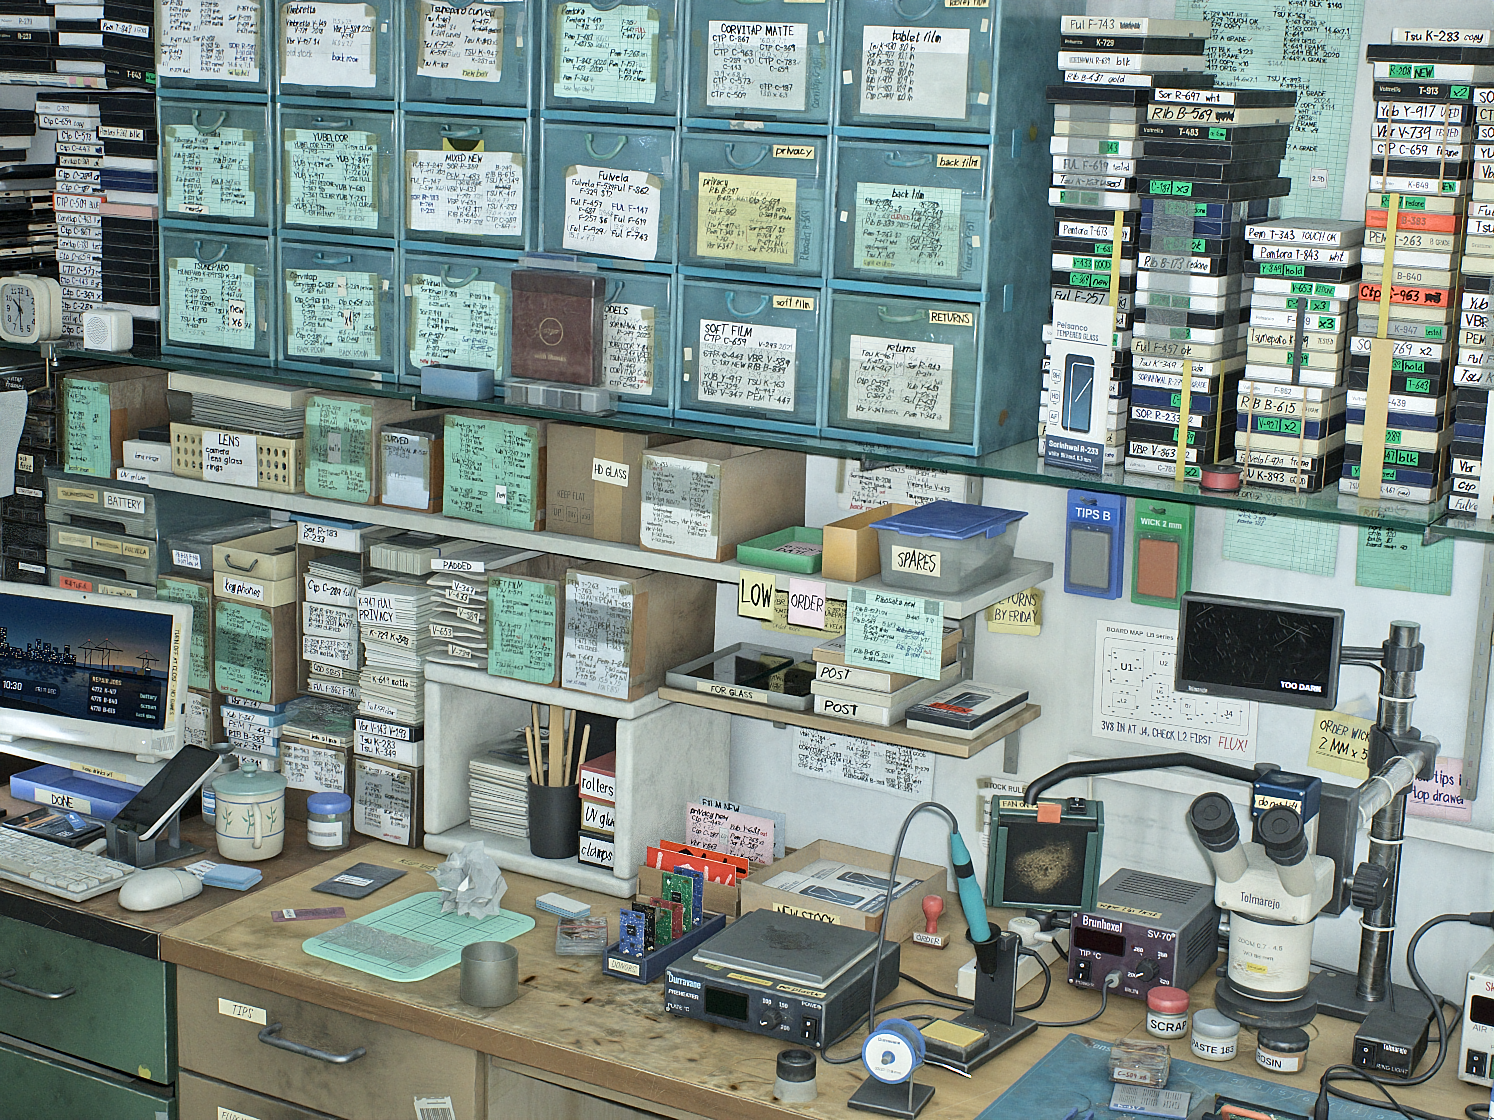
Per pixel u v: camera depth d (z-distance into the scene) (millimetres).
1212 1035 2517
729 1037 2543
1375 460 2438
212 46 3036
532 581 2916
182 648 3124
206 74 3049
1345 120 2592
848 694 2779
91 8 3187
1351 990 2689
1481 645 2617
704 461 2763
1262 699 2589
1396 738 2583
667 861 2904
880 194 2604
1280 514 2702
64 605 3177
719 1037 2542
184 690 3137
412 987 2645
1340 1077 2487
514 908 2890
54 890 2874
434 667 3016
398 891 2933
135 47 3116
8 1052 2974
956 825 2429
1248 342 2473
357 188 2959
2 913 2902
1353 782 2715
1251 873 2244
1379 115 2383
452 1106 2615
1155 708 2819
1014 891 2592
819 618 2713
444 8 2849
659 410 2796
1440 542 2617
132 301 3205
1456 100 2335
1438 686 2648
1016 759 2917
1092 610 2839
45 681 3190
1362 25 2567
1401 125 2373
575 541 2866
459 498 2960
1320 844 2315
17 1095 2980
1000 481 2870
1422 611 2643
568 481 2885
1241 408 2487
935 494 2915
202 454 3144
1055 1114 2383
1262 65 2627
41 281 3219
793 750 3077
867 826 3045
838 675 2785
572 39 2768
